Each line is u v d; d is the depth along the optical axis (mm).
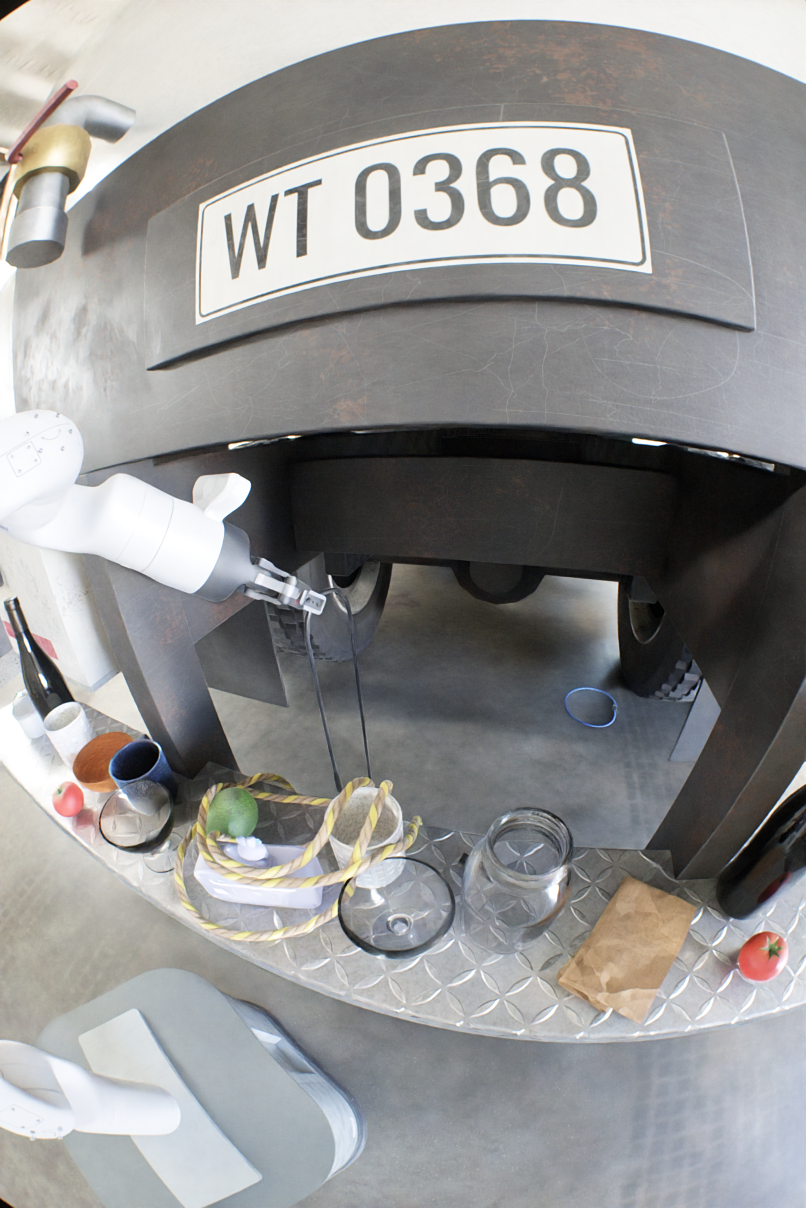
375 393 266
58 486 187
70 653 587
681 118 92
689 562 485
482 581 1480
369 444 1067
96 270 254
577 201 156
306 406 282
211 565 306
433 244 196
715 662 384
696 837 327
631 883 339
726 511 371
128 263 246
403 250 202
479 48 94
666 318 187
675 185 126
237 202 197
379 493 682
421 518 682
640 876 357
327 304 231
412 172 169
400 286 215
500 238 184
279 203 195
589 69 88
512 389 241
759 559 301
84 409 340
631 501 570
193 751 516
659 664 1202
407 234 195
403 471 654
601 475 568
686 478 492
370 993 266
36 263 215
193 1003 368
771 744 240
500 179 161
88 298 272
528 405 243
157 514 261
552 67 95
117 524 236
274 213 200
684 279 162
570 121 121
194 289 242
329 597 1514
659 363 203
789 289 138
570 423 240
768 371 175
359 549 740
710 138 90
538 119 126
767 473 279
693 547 472
